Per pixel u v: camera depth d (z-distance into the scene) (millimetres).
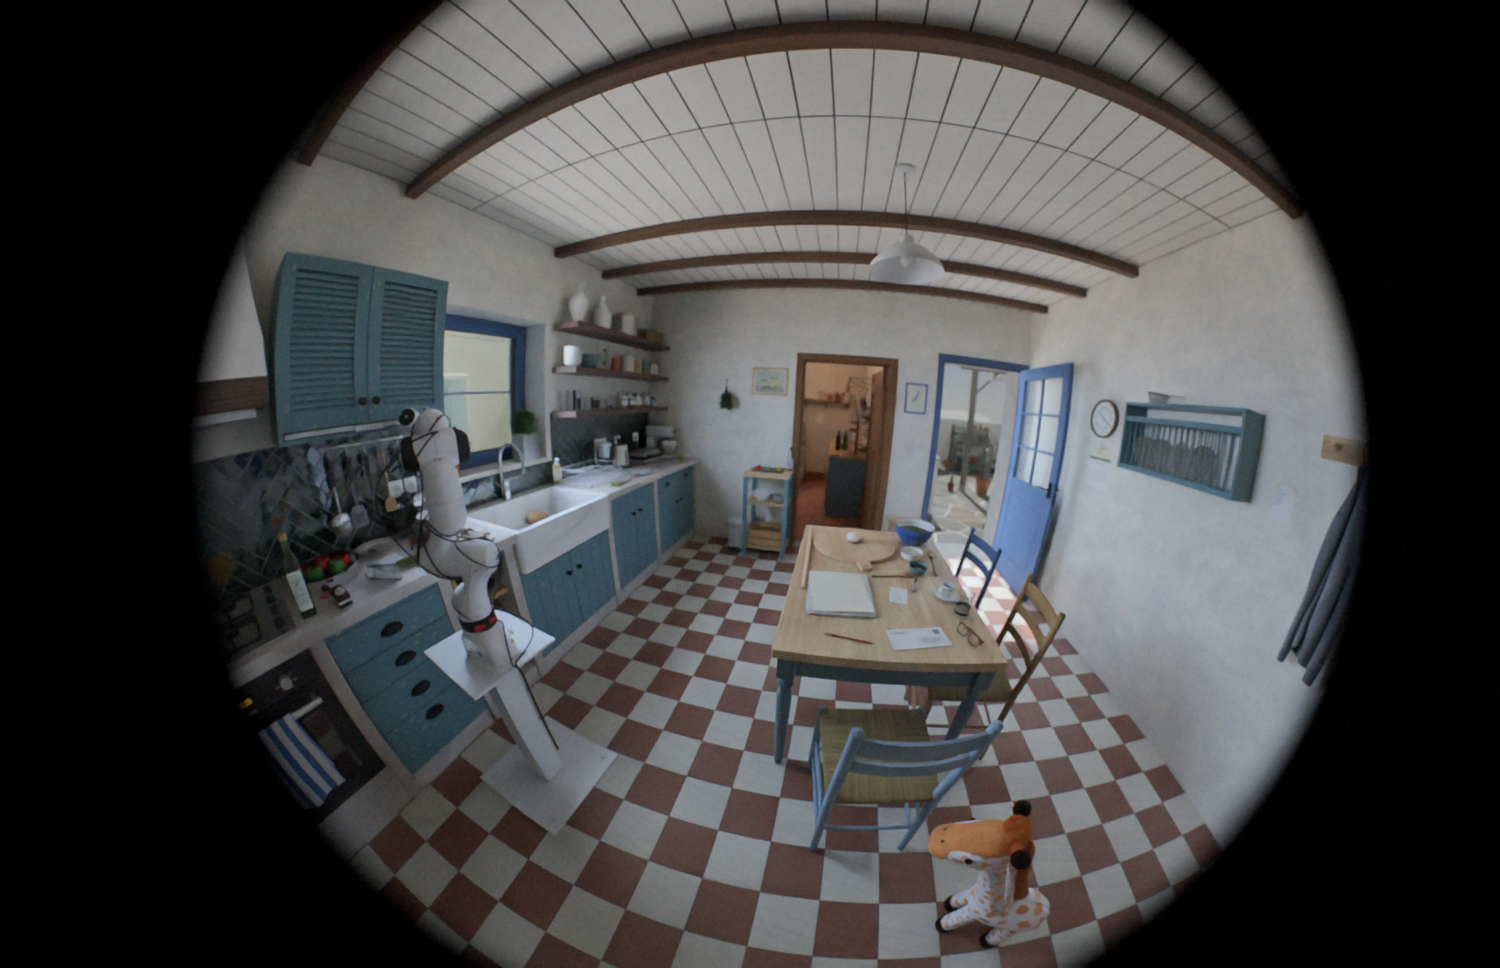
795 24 467
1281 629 409
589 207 1447
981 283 2283
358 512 856
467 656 726
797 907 575
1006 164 925
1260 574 576
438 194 931
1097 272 1537
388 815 414
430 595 897
